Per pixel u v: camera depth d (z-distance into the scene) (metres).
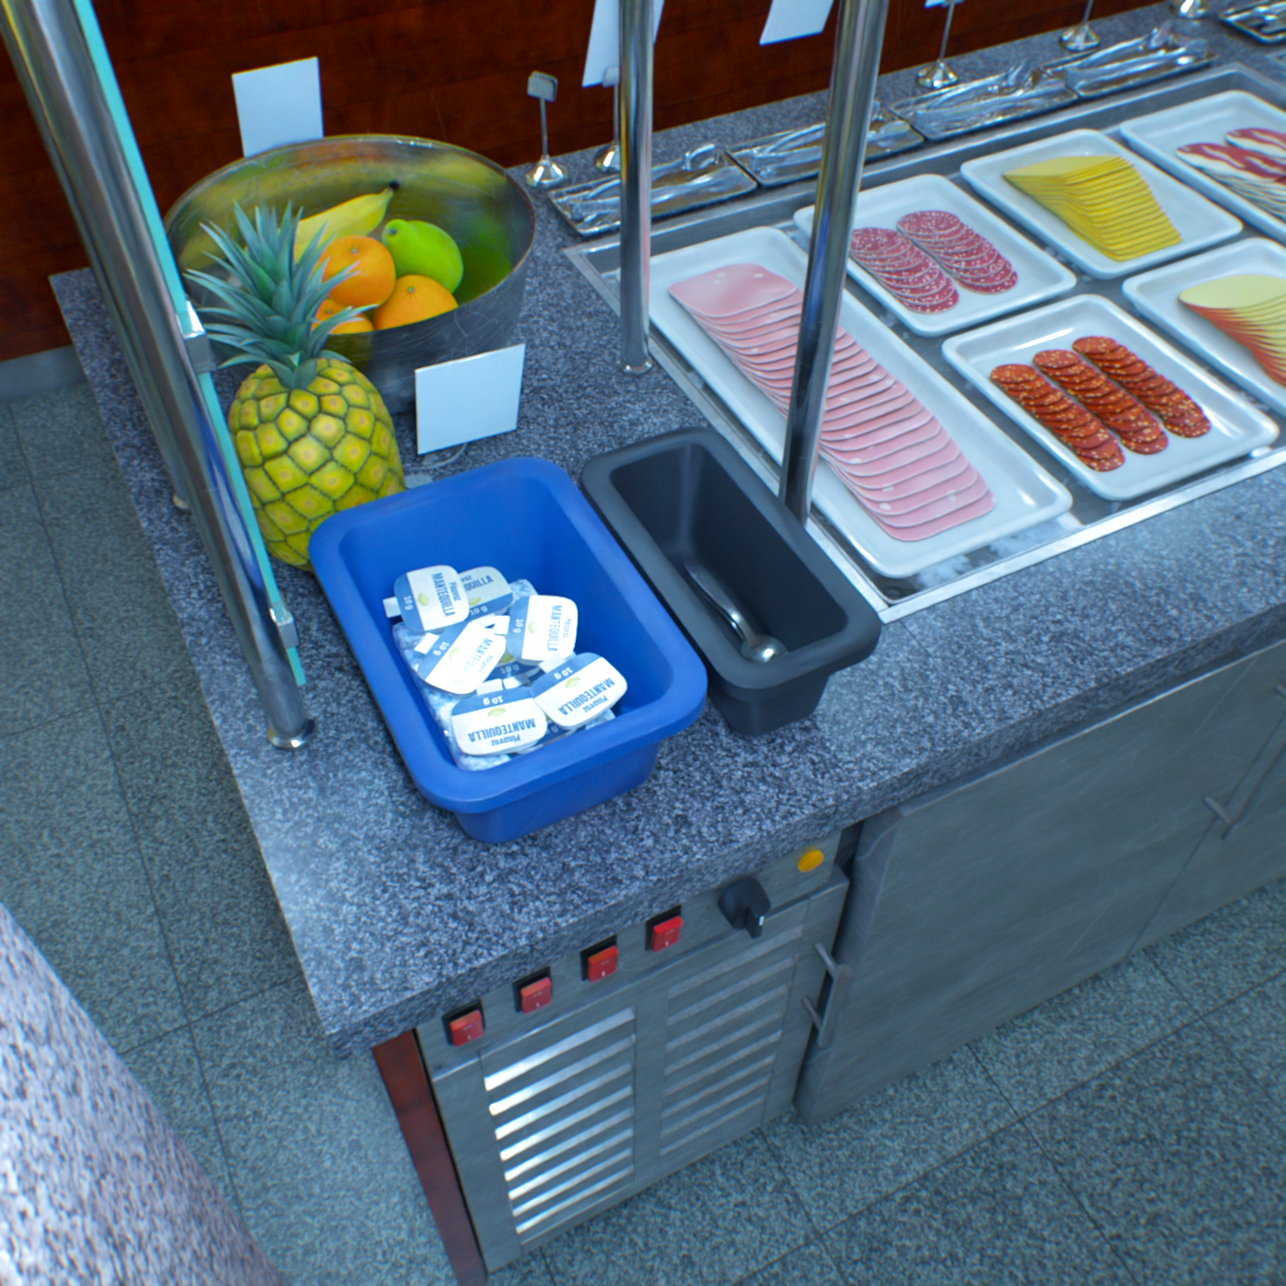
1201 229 1.297
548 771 0.689
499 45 2.440
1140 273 1.252
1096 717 0.988
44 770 1.902
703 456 0.888
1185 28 1.561
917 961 1.181
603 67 1.251
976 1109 1.566
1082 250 1.271
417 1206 1.486
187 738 1.943
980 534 0.970
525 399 1.070
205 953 1.701
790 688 0.749
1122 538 0.959
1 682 2.016
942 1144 1.538
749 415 1.067
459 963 0.720
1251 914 1.751
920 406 1.060
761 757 0.819
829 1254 1.454
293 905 0.745
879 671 0.869
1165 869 1.361
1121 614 0.906
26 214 2.252
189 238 1.042
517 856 0.768
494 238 1.114
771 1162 1.522
